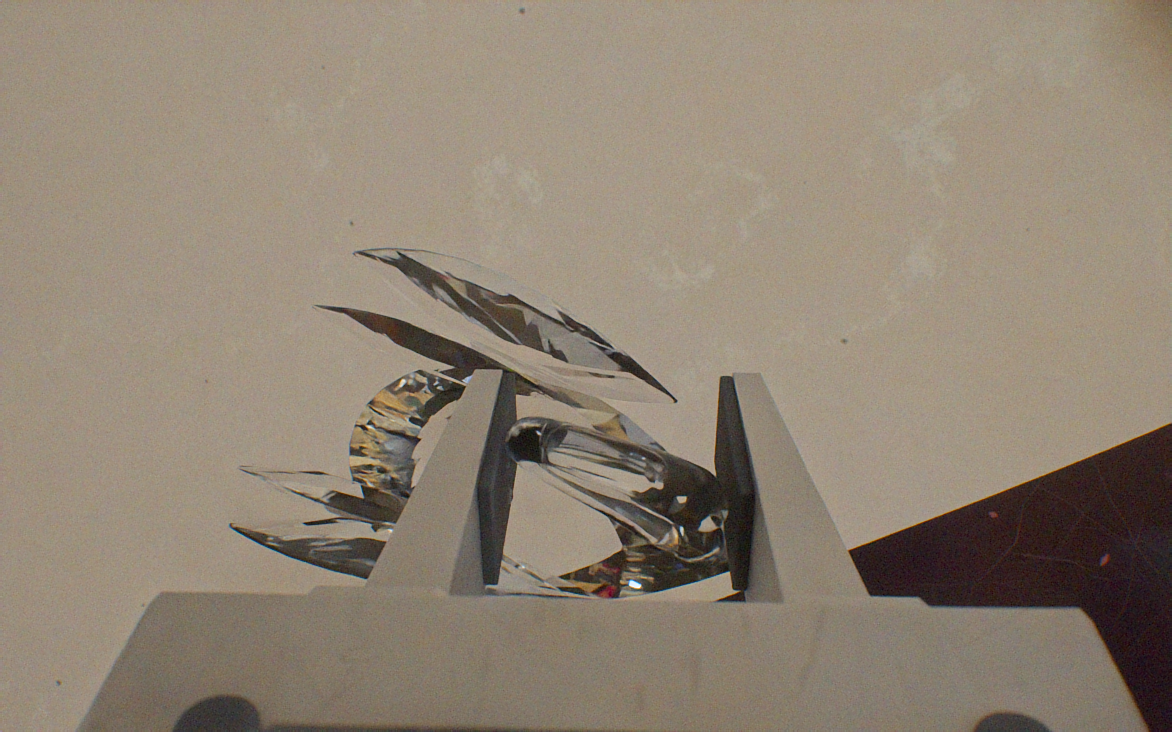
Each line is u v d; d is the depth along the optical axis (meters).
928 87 0.284
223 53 0.293
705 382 0.299
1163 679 0.306
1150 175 0.285
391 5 0.289
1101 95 0.282
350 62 0.291
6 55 0.296
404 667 0.079
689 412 0.301
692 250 0.294
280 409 0.307
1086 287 0.290
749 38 0.285
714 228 0.293
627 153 0.291
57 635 0.321
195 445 0.310
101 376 0.308
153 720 0.074
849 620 0.083
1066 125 0.284
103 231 0.302
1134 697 0.307
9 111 0.298
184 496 0.312
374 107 0.293
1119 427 0.295
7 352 0.309
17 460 0.313
